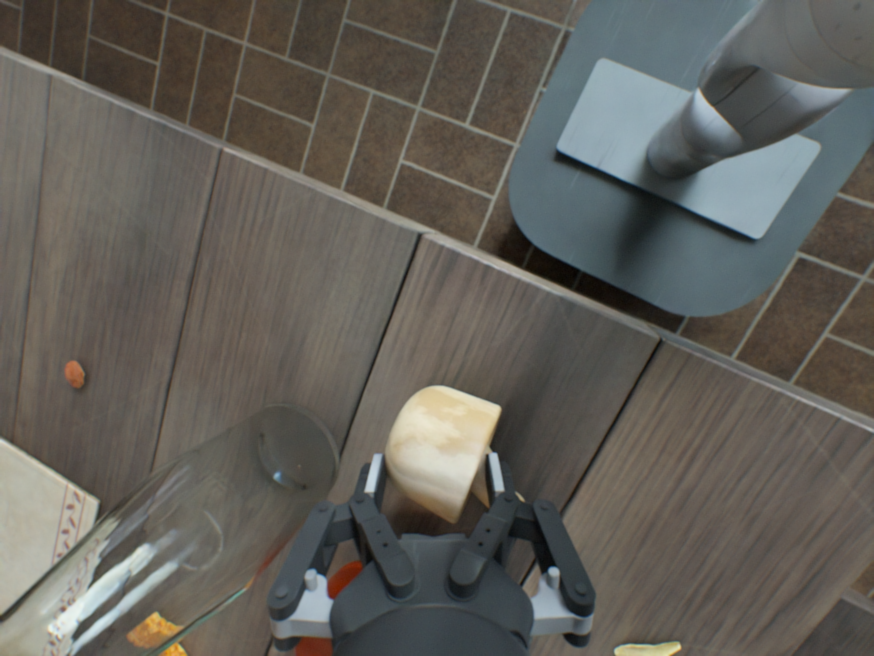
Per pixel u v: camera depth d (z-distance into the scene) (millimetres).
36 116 361
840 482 256
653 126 633
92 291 382
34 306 404
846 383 896
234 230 331
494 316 291
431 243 293
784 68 231
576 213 694
